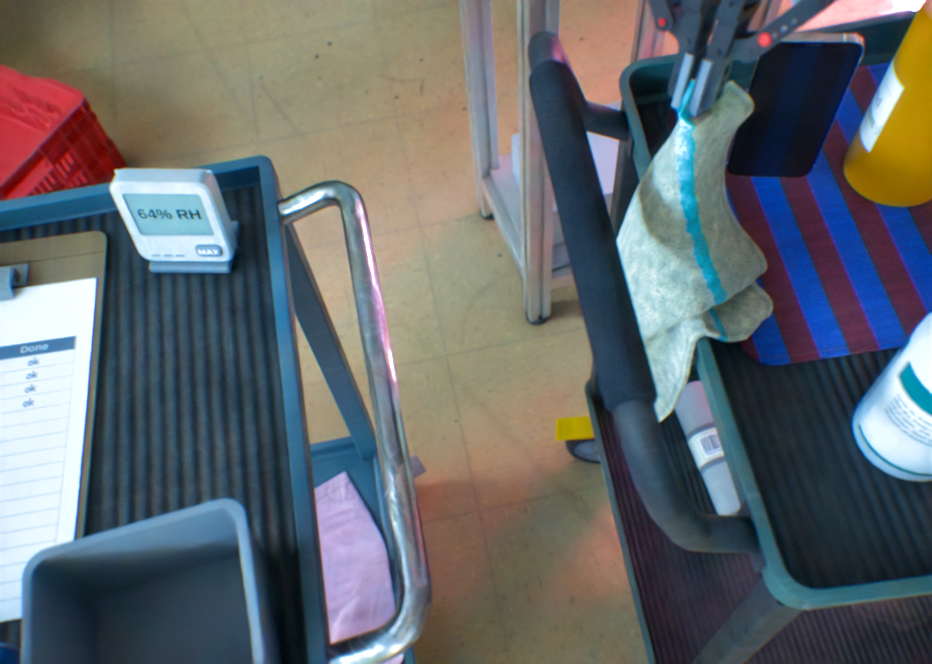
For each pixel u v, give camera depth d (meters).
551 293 1.691
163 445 0.686
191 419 0.695
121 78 2.049
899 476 0.639
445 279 1.724
